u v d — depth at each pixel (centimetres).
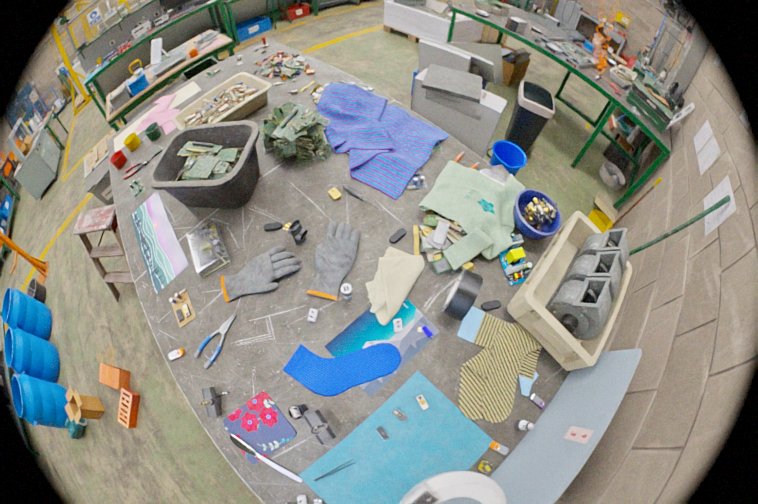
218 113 97.7
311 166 92.5
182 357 64.6
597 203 191.7
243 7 316.0
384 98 107.0
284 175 90.8
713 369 27.8
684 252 69.6
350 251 76.6
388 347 68.0
